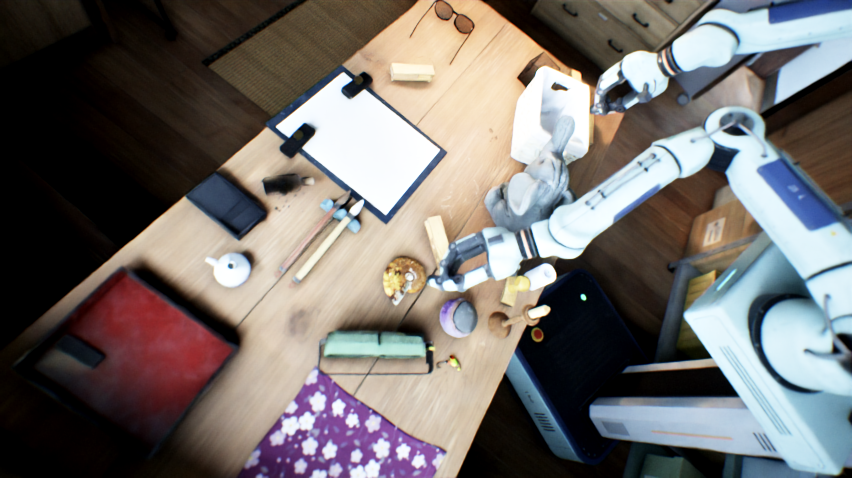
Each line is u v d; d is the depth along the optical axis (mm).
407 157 1020
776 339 698
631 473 1543
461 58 1229
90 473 613
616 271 2035
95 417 620
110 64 1600
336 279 847
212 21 1830
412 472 754
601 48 2561
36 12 1331
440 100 1136
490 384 868
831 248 627
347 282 852
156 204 1457
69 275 946
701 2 2126
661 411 1133
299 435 719
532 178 900
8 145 1377
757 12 738
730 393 1016
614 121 1352
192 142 1586
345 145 975
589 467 1601
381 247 908
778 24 717
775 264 847
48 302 914
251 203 836
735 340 743
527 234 806
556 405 1381
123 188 1442
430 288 908
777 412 729
